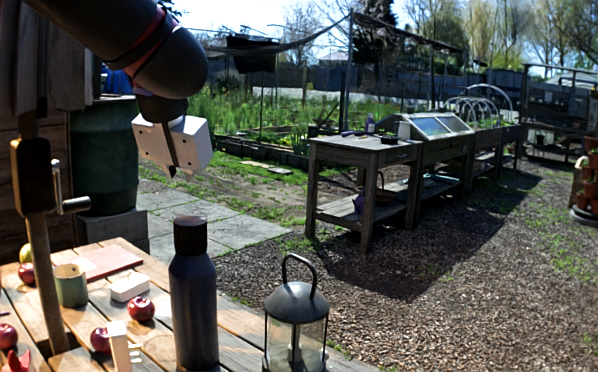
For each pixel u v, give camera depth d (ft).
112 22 1.248
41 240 2.118
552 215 14.106
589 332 6.428
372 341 6.683
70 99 1.863
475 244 11.159
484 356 6.110
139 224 8.623
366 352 6.394
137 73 1.456
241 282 8.609
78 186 7.697
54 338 2.246
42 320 2.538
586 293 8.021
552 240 11.349
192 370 2.293
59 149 6.745
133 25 1.303
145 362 2.305
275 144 24.616
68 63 1.823
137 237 8.632
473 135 15.769
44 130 6.465
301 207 13.930
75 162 7.576
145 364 2.286
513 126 21.106
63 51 1.803
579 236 11.796
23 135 1.960
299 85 83.358
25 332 2.354
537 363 5.747
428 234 11.909
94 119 7.484
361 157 10.065
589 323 6.768
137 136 2.320
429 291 8.486
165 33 1.407
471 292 8.390
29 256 3.202
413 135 12.038
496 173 19.402
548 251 10.646
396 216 13.499
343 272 9.342
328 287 8.605
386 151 10.220
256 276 8.938
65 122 6.738
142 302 2.751
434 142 12.442
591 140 12.889
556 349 6.073
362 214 10.906
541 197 16.729
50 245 6.865
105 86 50.549
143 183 15.914
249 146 21.810
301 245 10.764
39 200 2.048
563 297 7.891
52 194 2.112
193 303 2.178
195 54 1.578
